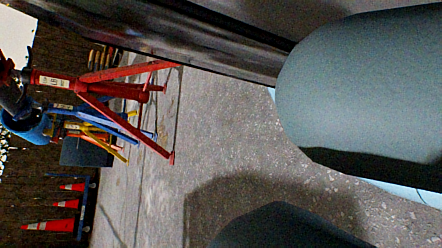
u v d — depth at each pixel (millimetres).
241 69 103
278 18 60
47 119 2167
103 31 79
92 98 1144
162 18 72
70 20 76
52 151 5523
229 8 57
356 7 56
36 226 4755
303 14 58
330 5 55
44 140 2591
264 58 89
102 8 64
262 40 88
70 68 6003
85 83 1120
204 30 78
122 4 67
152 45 87
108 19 67
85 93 1134
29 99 1543
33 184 5256
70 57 6048
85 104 1708
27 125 2680
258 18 60
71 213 5480
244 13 58
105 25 73
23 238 5021
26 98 1537
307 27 63
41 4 70
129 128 1198
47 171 5413
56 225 4873
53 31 5975
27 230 5073
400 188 175
